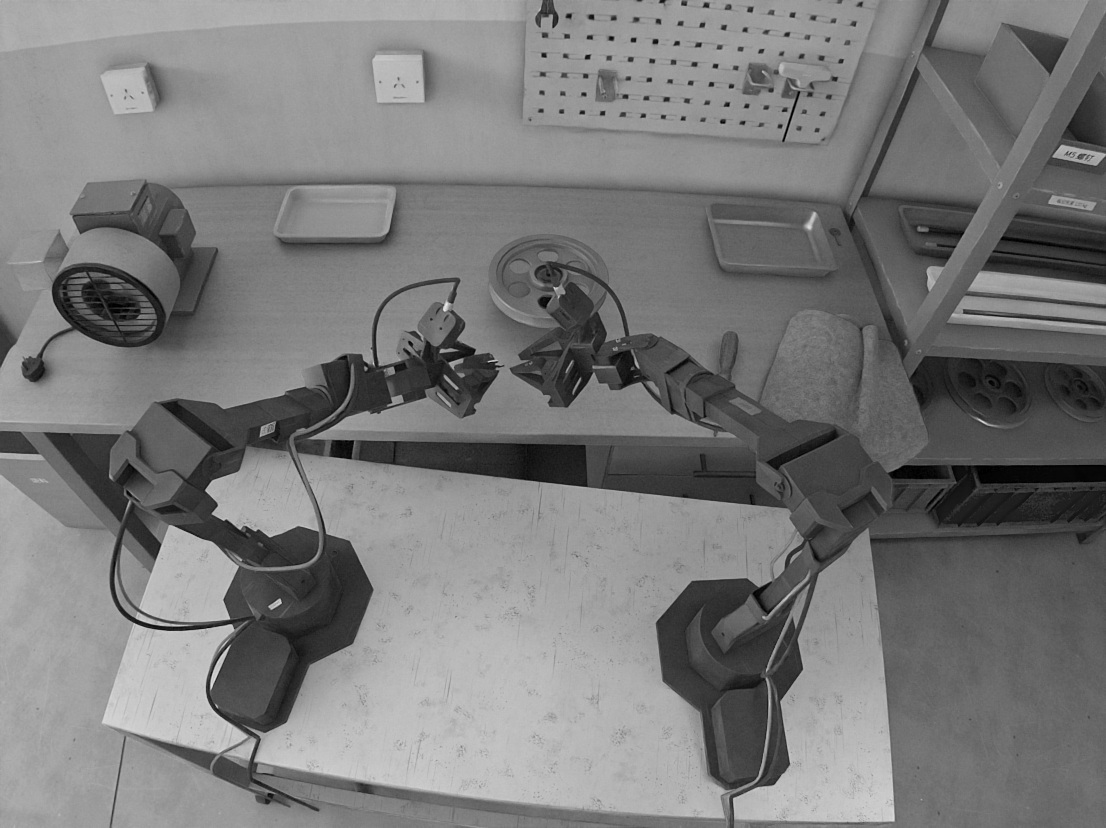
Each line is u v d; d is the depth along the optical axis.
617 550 1.097
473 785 0.896
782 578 0.779
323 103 1.303
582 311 0.915
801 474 0.662
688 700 0.964
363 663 0.979
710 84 1.285
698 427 1.150
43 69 1.180
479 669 0.985
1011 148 1.002
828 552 0.683
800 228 1.440
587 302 0.925
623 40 1.195
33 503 1.916
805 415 1.164
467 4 1.155
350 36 1.194
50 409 1.104
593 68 1.240
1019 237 1.444
